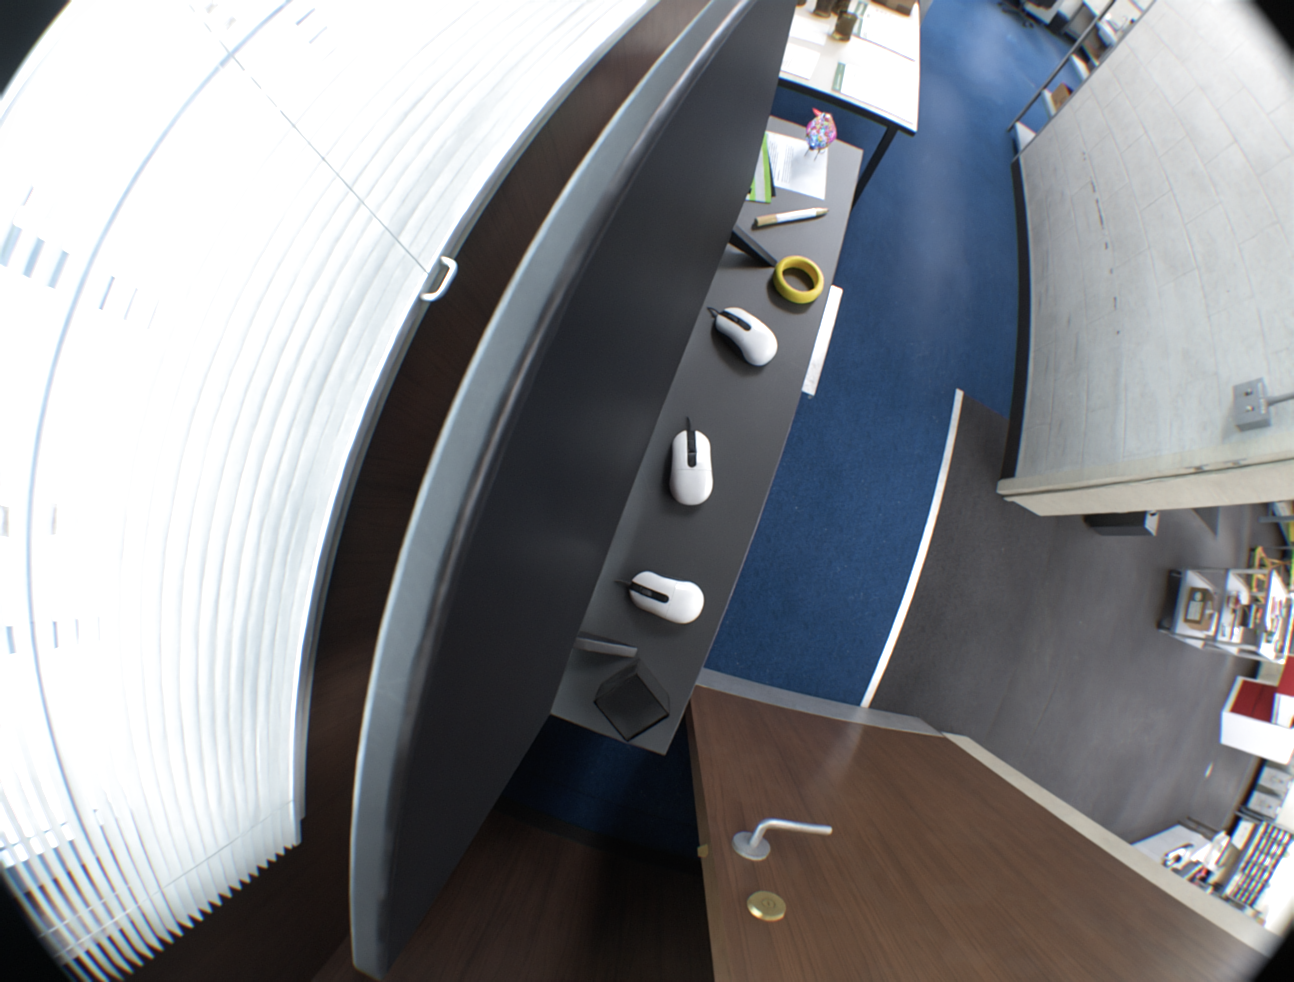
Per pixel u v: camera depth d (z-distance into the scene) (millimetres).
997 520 1578
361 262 315
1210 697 1432
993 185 1717
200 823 201
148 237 109
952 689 1526
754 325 650
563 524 274
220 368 214
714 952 344
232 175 152
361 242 311
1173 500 785
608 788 1511
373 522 542
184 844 161
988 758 1239
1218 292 468
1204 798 1305
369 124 233
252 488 278
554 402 175
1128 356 911
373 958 115
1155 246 722
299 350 287
